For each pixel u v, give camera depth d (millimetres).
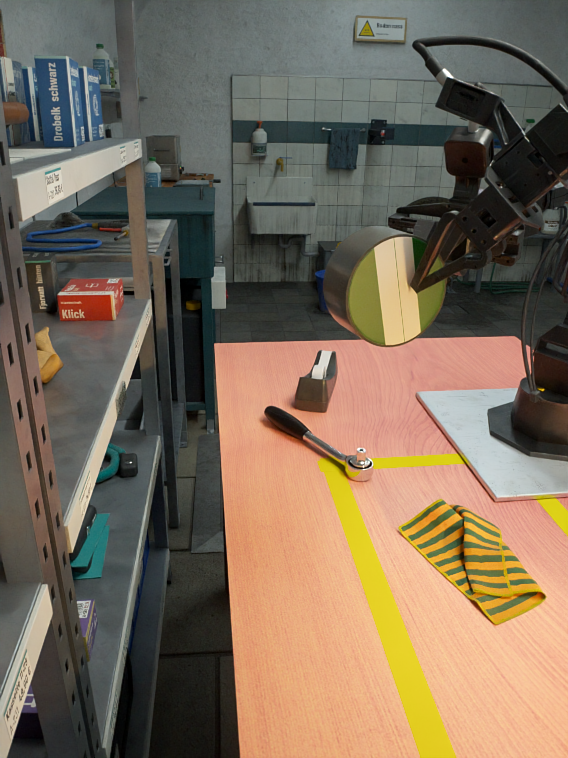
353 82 4324
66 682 617
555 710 561
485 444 1010
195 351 2503
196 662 1494
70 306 1235
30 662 497
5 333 472
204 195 2660
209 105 4330
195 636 1571
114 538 1171
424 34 4267
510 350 1452
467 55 4345
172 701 1390
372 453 997
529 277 5046
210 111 4349
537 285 4950
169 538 1936
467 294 4642
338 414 1125
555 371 1001
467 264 495
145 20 4075
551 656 620
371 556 763
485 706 566
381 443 1028
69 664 632
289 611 675
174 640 1557
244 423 1086
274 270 4827
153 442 1516
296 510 850
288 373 1298
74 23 2728
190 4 4063
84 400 907
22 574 550
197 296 2687
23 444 509
